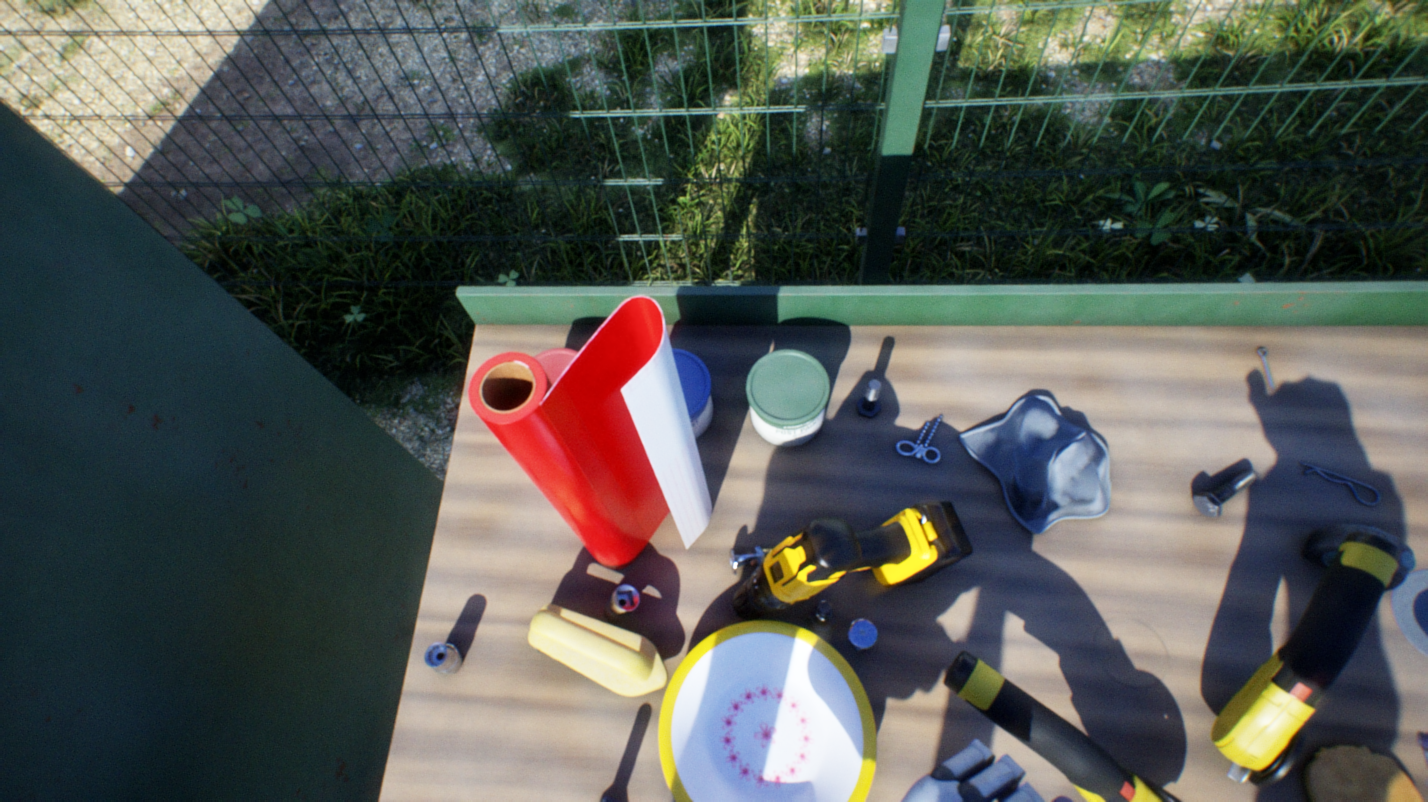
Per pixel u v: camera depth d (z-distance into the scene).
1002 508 0.994
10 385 0.853
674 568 0.998
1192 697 0.893
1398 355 1.033
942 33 1.387
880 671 0.928
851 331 1.113
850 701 0.880
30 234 0.872
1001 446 1.009
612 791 0.902
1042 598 0.947
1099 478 0.993
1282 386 1.028
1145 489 0.989
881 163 1.641
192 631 1.104
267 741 1.265
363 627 1.531
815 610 0.953
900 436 1.043
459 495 1.064
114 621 0.982
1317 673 0.788
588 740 0.926
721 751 0.903
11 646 0.862
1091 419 1.031
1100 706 0.896
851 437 1.049
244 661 1.207
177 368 1.067
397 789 0.924
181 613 1.083
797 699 0.918
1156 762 0.871
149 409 1.024
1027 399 1.042
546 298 1.096
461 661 0.969
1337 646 0.786
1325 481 0.976
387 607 1.619
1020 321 1.082
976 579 0.961
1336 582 0.814
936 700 0.911
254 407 1.214
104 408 0.960
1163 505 0.979
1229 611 0.926
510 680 0.961
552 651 0.935
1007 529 0.983
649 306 0.647
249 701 1.221
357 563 1.505
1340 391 1.020
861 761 0.852
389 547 1.622
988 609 0.946
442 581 1.018
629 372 0.713
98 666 0.963
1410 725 0.869
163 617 1.054
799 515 1.012
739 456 1.051
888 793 0.878
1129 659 0.913
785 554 0.842
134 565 1.007
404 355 2.167
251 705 1.226
